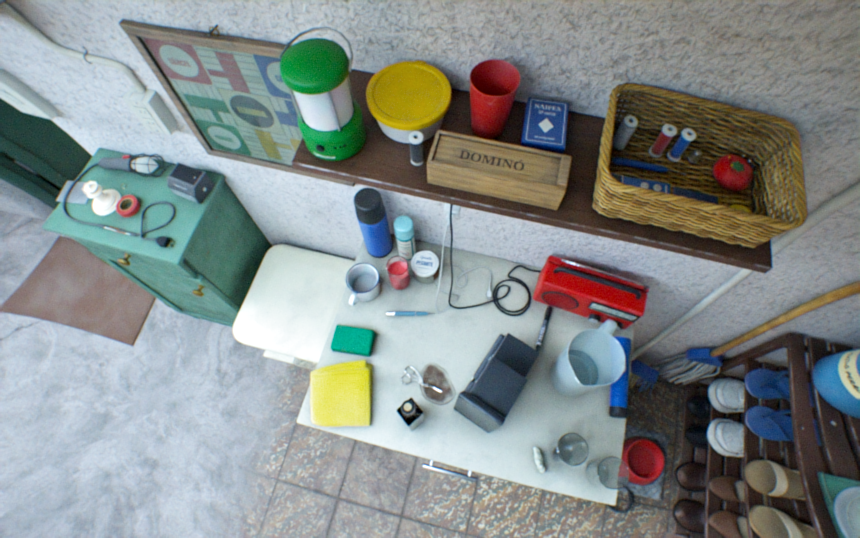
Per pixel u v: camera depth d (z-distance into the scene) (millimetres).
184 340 2004
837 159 734
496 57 735
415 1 681
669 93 682
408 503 1745
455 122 781
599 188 655
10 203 2126
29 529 1713
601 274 1183
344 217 1373
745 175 687
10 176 2049
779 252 992
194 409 1881
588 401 1181
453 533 1701
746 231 632
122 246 1215
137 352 1977
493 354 1210
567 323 1268
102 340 1997
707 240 689
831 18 563
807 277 1049
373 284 1310
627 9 607
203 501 1732
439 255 1353
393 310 1281
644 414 1884
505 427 1154
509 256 1332
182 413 1873
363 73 827
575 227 706
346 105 676
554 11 640
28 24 937
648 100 703
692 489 1665
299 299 1518
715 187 729
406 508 1737
